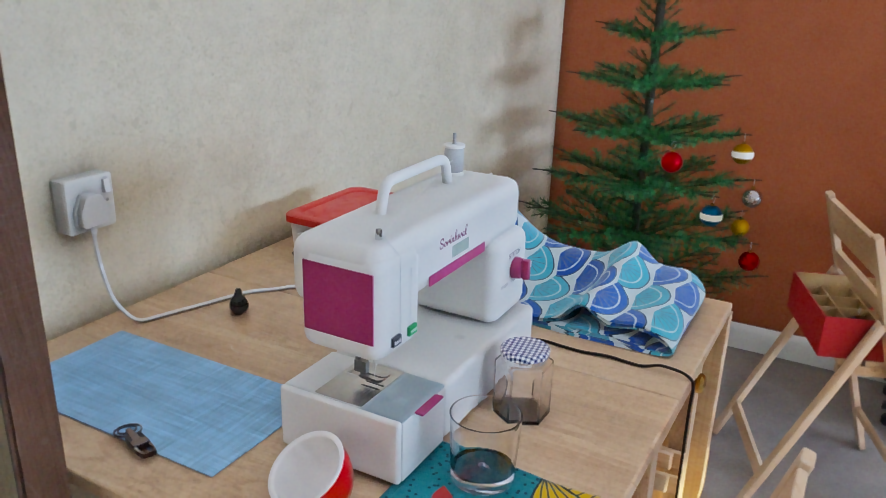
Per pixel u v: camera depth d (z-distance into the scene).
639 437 1.050
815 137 2.653
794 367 2.849
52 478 0.878
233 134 1.559
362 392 0.966
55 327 1.289
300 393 0.963
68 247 1.281
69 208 1.229
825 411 2.574
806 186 2.711
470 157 2.492
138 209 1.390
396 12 1.973
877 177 2.600
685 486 1.636
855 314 2.053
